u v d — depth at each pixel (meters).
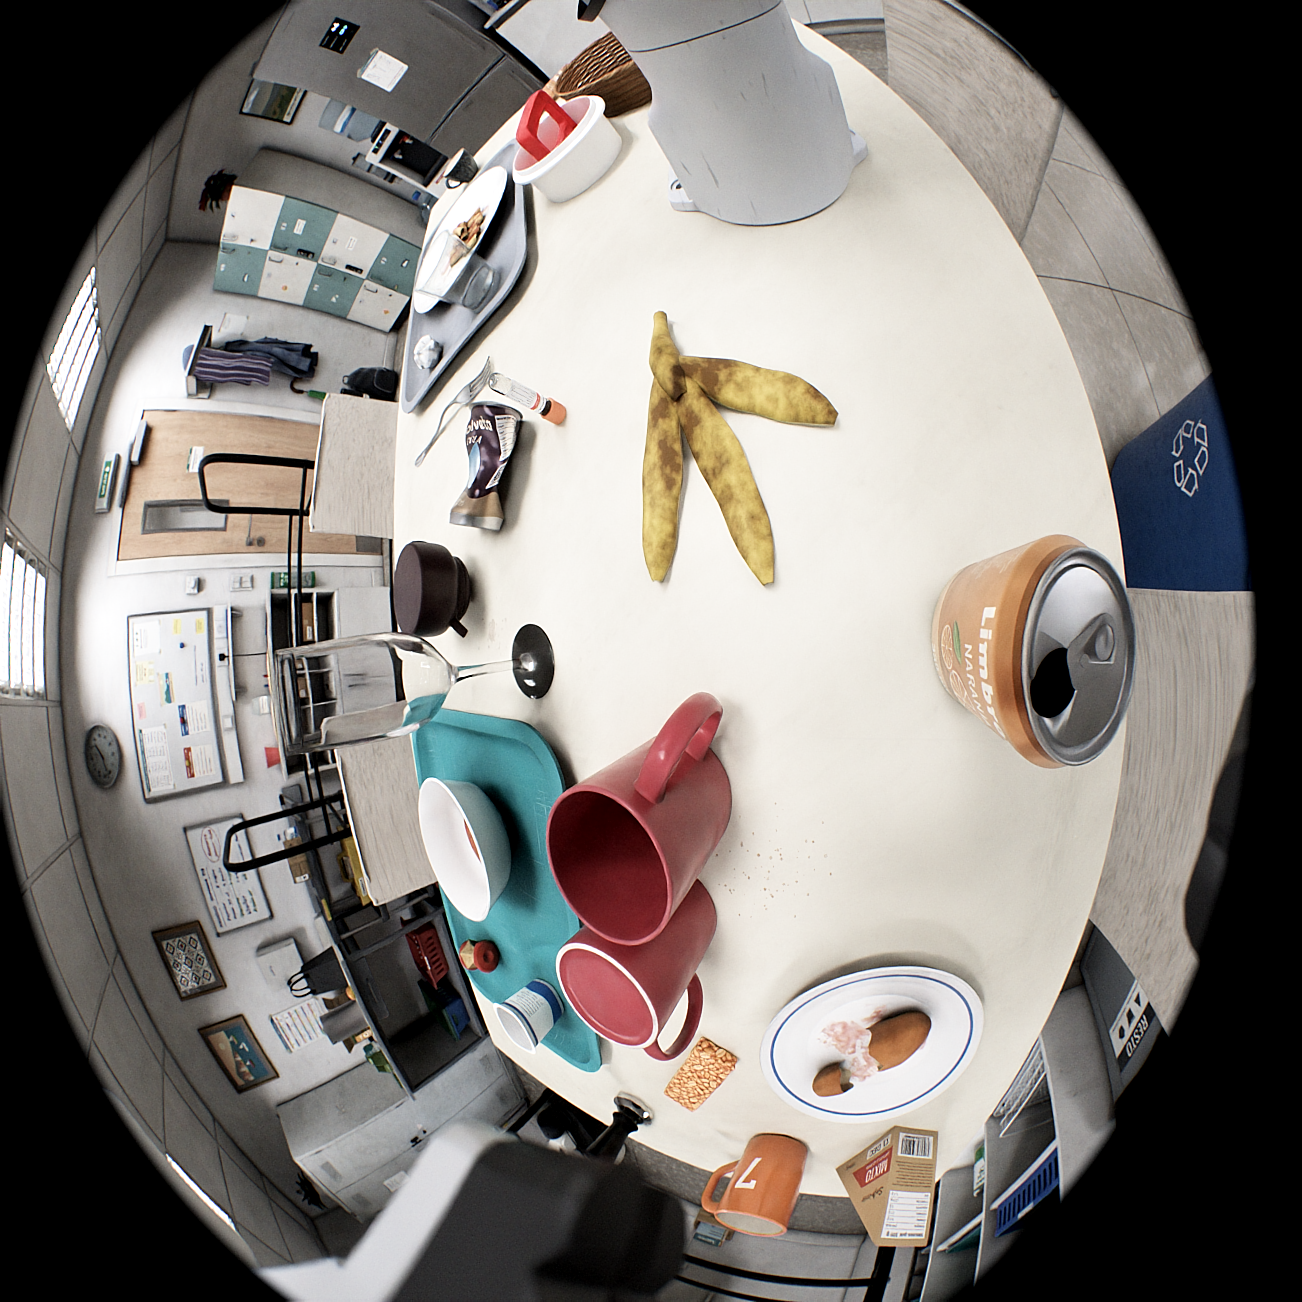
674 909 0.156
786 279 0.176
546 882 0.338
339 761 0.633
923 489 0.151
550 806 0.323
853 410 0.168
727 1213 0.144
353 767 0.660
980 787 0.137
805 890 0.203
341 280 1.468
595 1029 0.188
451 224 0.392
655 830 0.156
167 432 0.766
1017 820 0.119
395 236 1.384
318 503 0.753
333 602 1.750
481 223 0.351
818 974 0.195
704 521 0.230
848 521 0.179
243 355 1.061
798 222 0.160
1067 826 0.093
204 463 0.593
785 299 0.179
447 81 0.499
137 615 0.714
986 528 0.130
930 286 0.120
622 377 0.255
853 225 0.138
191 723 1.025
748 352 0.200
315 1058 1.110
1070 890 0.083
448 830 0.386
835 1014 0.180
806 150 0.109
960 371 0.123
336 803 1.813
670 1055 0.178
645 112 0.202
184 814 0.895
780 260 0.175
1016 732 0.067
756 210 0.164
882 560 0.170
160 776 0.787
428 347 0.384
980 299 0.100
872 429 0.164
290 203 0.699
